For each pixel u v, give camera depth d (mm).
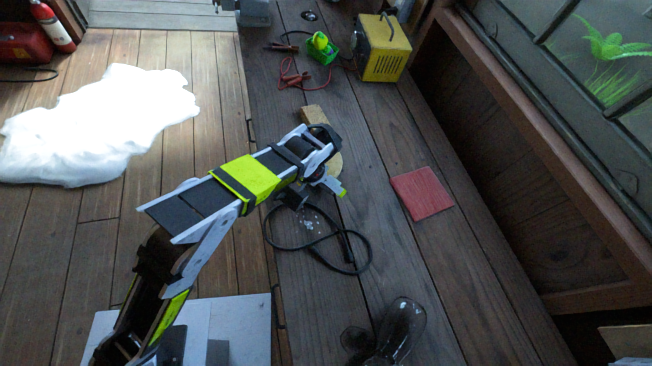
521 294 698
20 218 1371
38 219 1384
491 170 903
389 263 675
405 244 709
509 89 723
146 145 1700
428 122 971
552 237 744
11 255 1285
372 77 995
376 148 862
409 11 1024
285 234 663
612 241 547
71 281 1277
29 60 1832
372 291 632
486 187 931
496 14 791
